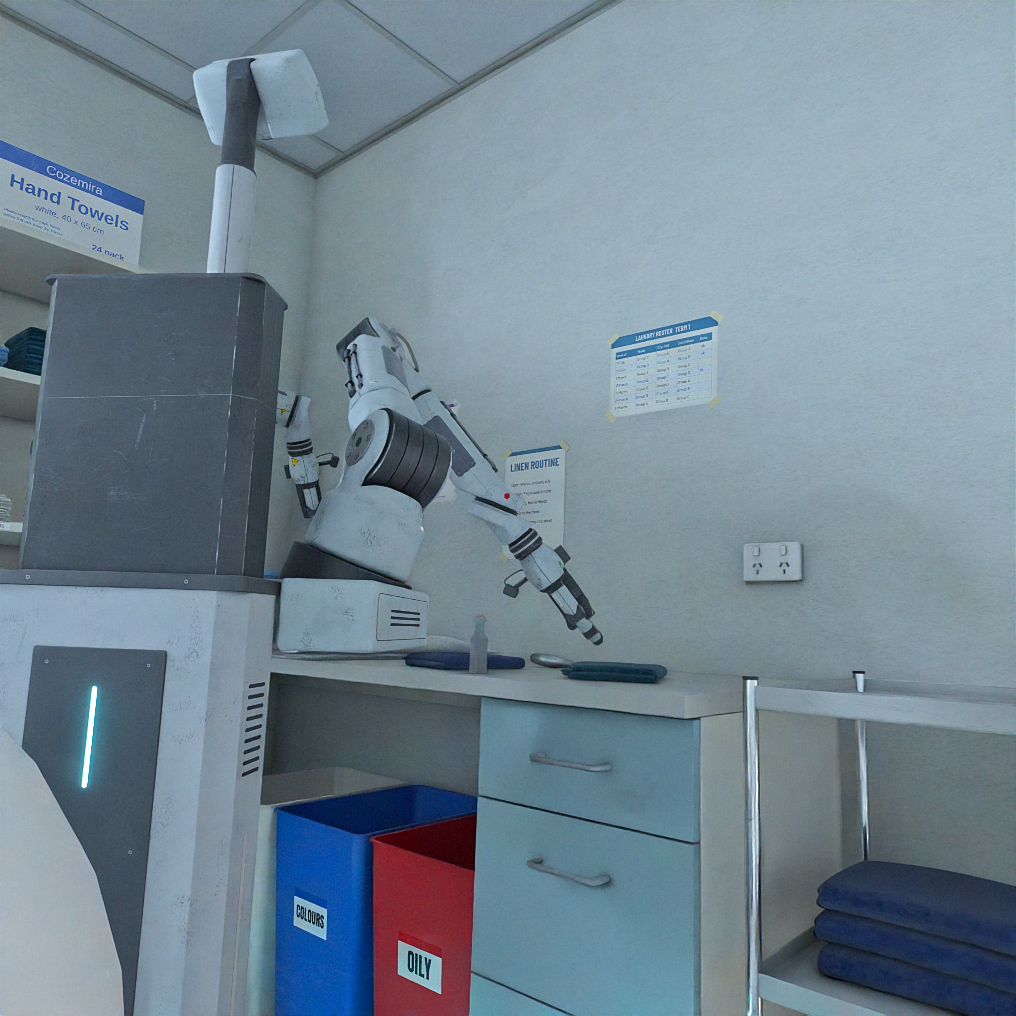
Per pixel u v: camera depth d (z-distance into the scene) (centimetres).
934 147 158.7
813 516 165.0
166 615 80.4
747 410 177.9
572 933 123.0
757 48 188.4
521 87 240.6
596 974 119.3
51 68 240.9
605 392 204.7
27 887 6.1
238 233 106.2
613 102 215.7
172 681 79.4
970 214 152.7
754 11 190.3
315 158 300.4
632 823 118.6
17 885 6.0
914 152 161.2
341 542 102.0
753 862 109.1
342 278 290.4
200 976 76.0
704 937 111.9
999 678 139.6
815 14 179.6
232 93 109.1
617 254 208.0
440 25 231.9
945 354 152.3
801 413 169.6
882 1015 96.6
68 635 81.1
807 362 170.2
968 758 141.1
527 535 141.4
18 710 80.4
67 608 81.5
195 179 273.6
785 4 185.0
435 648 207.2
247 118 109.2
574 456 208.6
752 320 180.0
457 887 146.3
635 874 117.2
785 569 164.3
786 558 164.3
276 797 226.7
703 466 183.3
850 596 158.0
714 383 184.2
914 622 149.8
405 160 274.5
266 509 90.0
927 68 161.6
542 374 219.8
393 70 251.3
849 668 156.4
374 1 223.8
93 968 6.5
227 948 78.6
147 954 75.7
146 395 85.9
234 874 79.9
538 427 218.2
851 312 165.3
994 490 143.9
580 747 126.5
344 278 289.5
